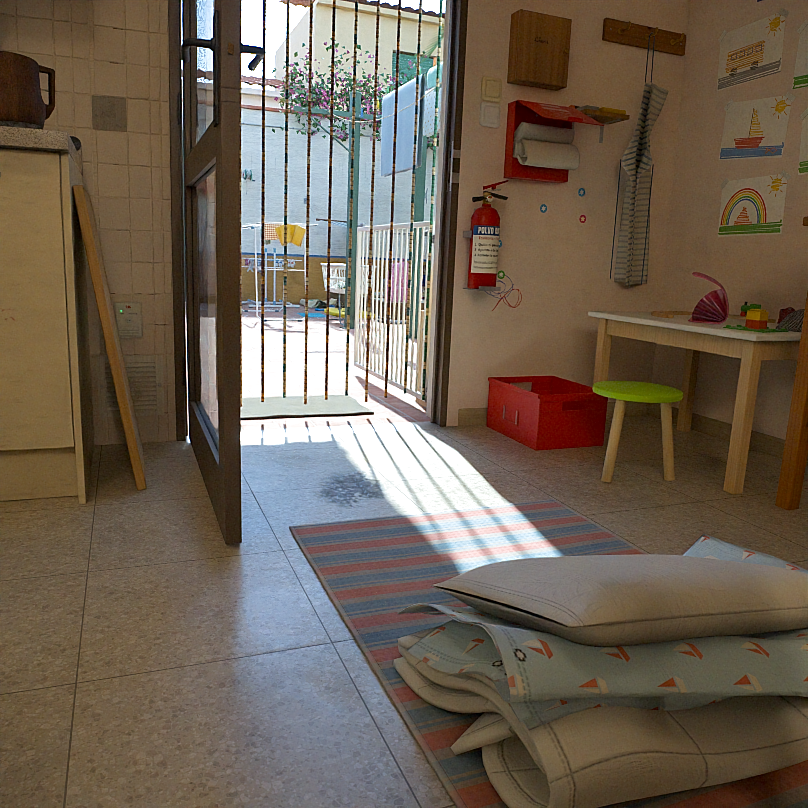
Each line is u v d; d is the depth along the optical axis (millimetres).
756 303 2563
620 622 779
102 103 2115
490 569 993
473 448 2462
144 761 885
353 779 872
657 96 2743
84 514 1705
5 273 1607
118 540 1562
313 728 965
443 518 1761
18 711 967
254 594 1342
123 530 1619
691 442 2671
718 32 2665
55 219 1622
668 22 2771
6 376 1651
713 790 863
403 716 989
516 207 2691
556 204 2751
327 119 8959
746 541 1701
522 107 2613
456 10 2480
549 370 2896
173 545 1549
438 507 1860
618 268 2900
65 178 1612
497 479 2120
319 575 1418
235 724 966
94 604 1275
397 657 1136
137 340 2288
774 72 2439
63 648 1129
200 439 1998
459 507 1866
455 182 2577
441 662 946
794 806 837
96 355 2253
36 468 1776
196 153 1829
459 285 2669
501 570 974
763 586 910
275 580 1404
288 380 3642
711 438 2748
